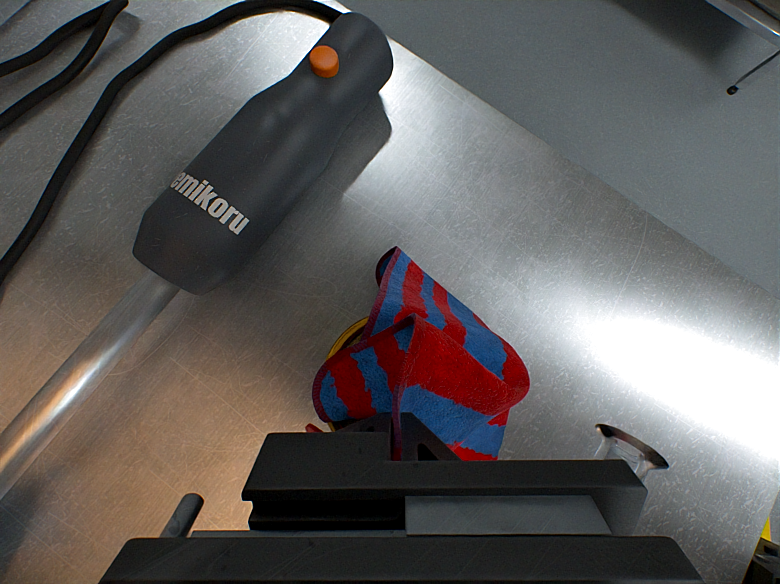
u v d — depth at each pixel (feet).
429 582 0.193
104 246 0.798
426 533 0.223
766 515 0.813
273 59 0.914
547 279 0.869
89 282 0.782
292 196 0.731
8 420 0.723
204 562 0.202
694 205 4.321
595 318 0.862
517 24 4.575
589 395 0.828
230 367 0.775
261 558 0.204
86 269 0.786
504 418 0.775
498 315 0.844
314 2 0.926
